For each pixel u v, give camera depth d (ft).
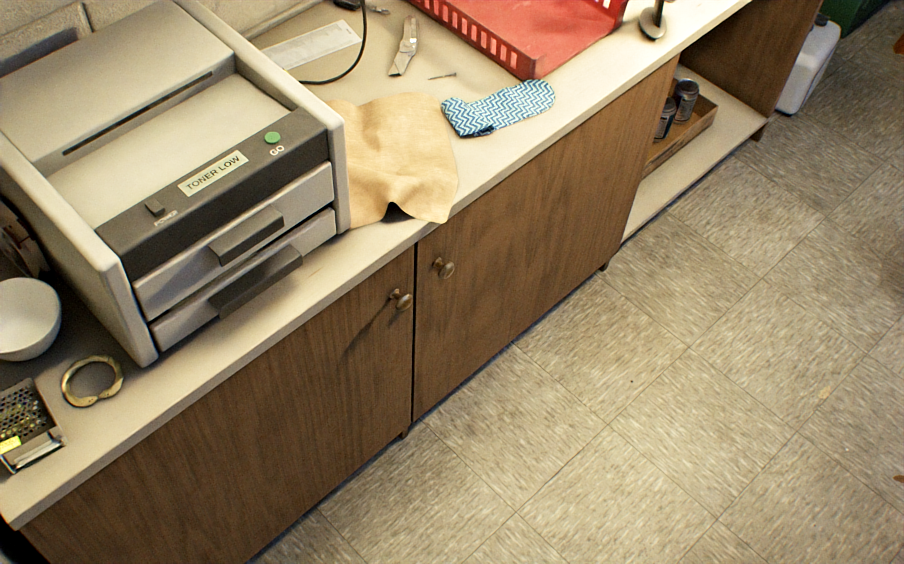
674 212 8.152
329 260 4.465
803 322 7.493
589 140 5.613
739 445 6.825
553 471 6.661
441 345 5.968
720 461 6.744
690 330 7.417
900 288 7.725
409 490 6.544
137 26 4.288
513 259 5.933
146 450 4.186
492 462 6.689
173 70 4.117
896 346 7.381
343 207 4.385
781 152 8.627
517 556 6.284
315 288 4.365
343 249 4.508
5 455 3.689
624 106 5.673
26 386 3.975
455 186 4.747
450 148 4.913
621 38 5.507
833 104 9.035
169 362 4.105
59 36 4.502
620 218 6.965
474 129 4.953
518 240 5.794
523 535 6.373
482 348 6.566
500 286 6.065
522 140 4.981
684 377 7.156
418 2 5.564
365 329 5.024
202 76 4.156
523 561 6.265
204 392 4.103
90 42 4.213
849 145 8.706
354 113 5.051
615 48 5.451
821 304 7.605
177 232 3.653
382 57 5.347
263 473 5.238
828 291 7.686
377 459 6.678
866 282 7.752
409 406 6.242
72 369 4.033
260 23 5.414
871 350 7.351
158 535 4.789
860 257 7.910
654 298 7.594
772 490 6.621
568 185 5.820
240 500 5.243
